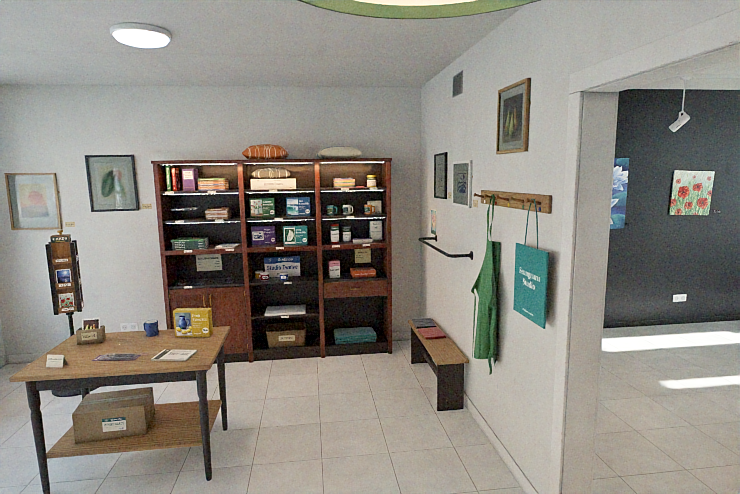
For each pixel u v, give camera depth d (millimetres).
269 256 4722
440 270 4236
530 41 2407
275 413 3571
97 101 4363
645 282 5373
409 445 3119
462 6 482
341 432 3291
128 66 3644
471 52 3260
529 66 2427
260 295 4808
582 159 2001
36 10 2416
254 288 4789
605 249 2079
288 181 4386
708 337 5042
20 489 2738
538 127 2356
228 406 3692
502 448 2926
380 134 4737
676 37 1442
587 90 1934
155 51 3228
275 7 2429
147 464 2958
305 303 4880
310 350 4647
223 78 4139
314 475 2822
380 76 4162
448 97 3819
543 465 2427
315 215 4587
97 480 2808
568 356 2145
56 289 3978
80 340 2979
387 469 2869
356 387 3987
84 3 2331
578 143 1994
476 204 3261
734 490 2630
